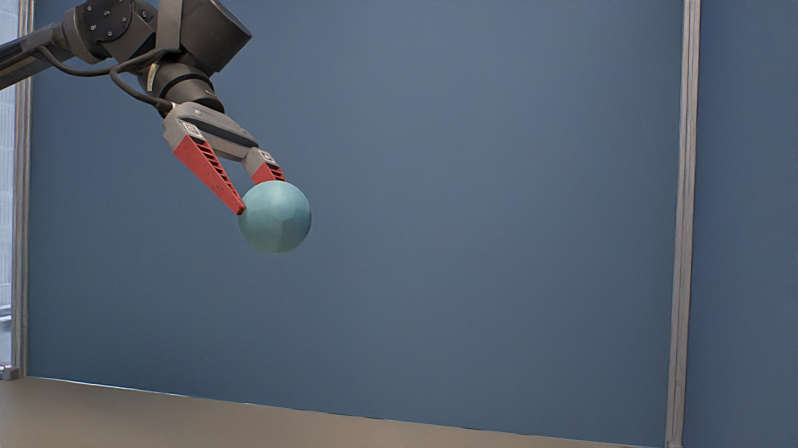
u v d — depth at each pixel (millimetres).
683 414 943
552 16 997
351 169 1075
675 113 958
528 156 1009
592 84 985
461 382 1039
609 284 984
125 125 1174
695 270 895
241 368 1127
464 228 1034
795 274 424
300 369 1102
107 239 1186
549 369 1006
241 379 1128
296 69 1095
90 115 1191
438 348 1046
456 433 1014
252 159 672
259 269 1116
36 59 706
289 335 1105
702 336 807
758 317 521
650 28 964
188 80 665
